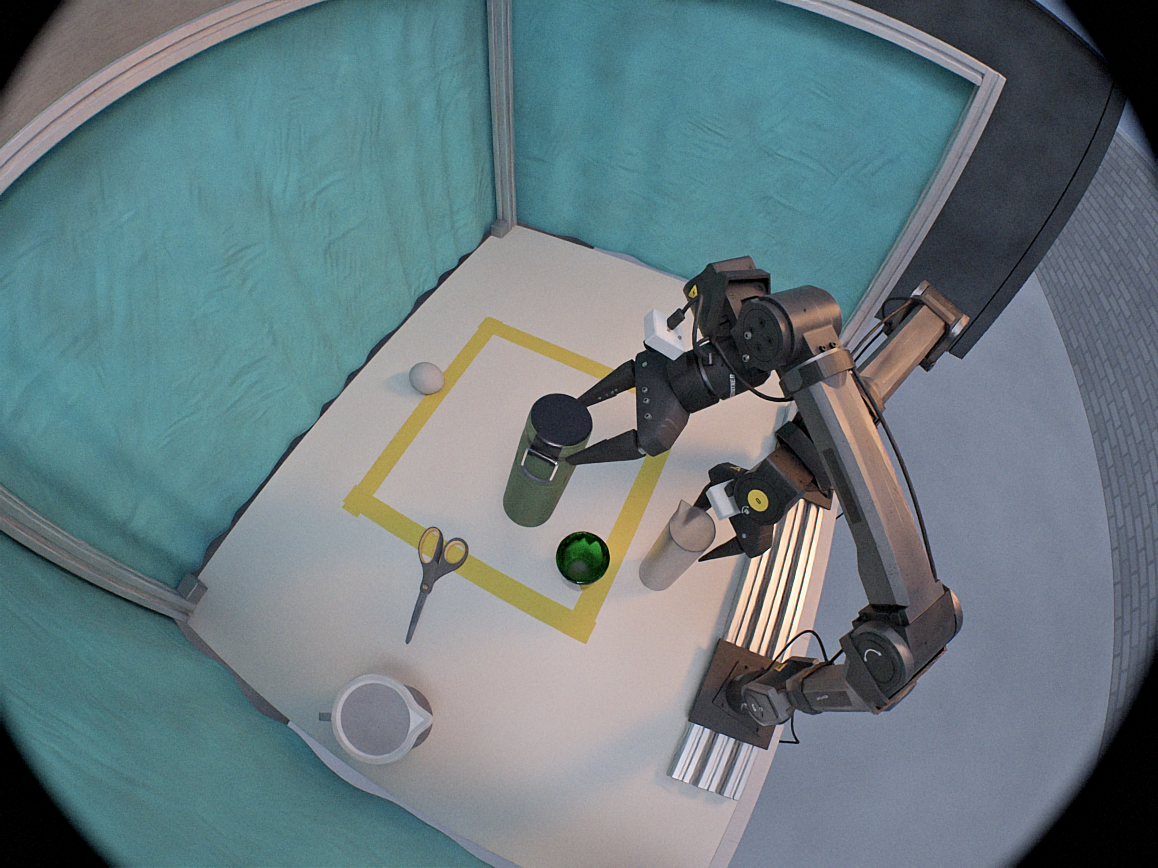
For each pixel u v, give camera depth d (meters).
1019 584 1.572
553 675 0.672
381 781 0.560
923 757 1.207
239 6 0.367
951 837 0.977
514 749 0.605
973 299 2.060
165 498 0.617
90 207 0.358
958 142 0.592
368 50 0.635
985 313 2.069
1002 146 1.436
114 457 0.506
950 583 1.605
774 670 0.531
